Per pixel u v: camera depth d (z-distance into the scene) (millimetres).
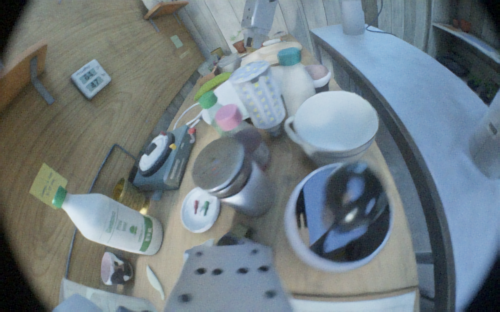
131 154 358
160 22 510
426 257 204
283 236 167
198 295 52
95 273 136
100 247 184
